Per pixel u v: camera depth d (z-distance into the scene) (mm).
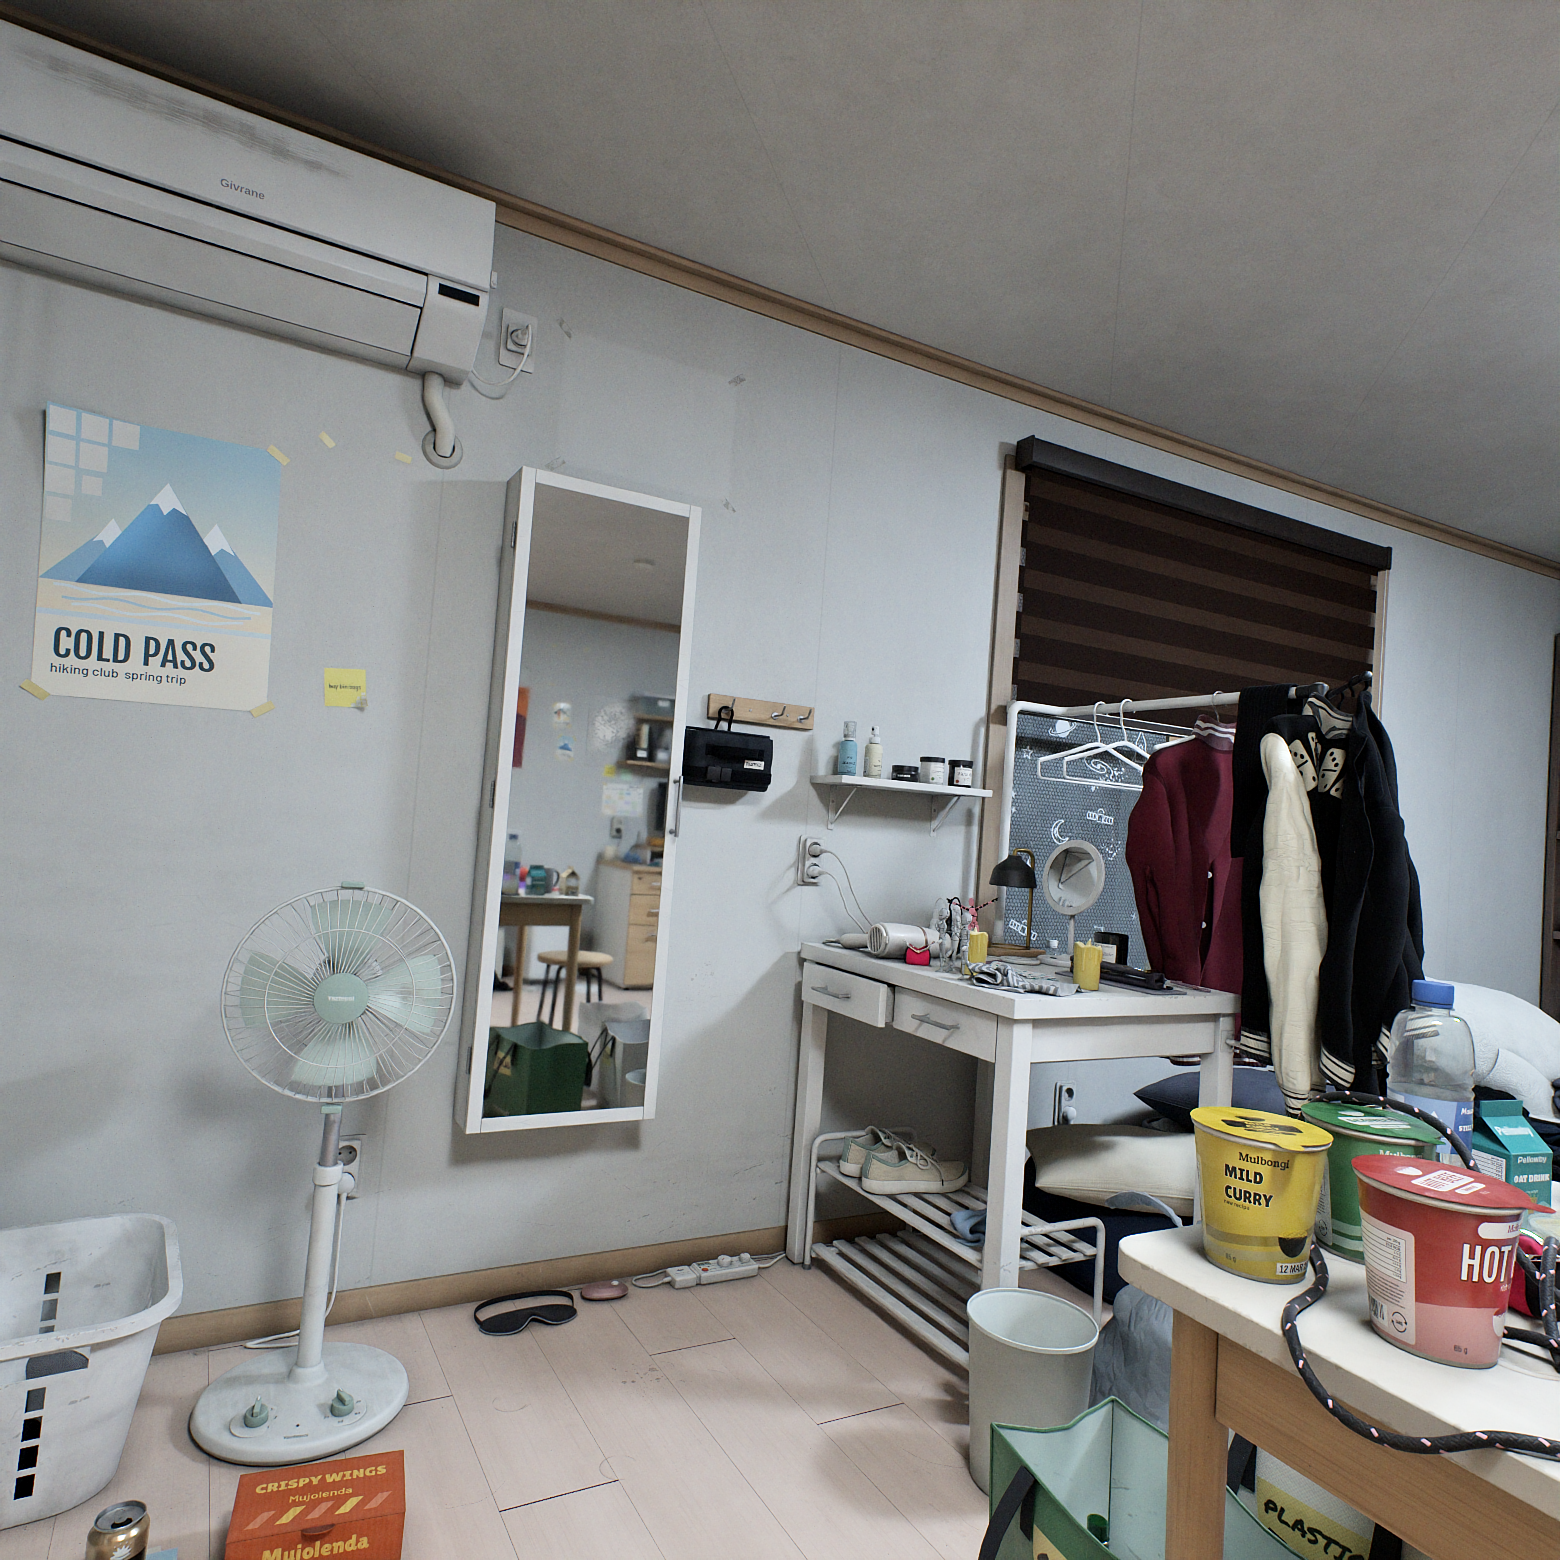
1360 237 2142
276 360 2017
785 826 2557
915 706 2749
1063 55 1707
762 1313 2220
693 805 2437
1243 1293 757
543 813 2140
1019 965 2396
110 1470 1557
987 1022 1950
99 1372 1495
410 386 2135
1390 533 3760
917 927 2366
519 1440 1725
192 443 1948
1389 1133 823
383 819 2106
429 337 2033
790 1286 2358
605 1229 2332
